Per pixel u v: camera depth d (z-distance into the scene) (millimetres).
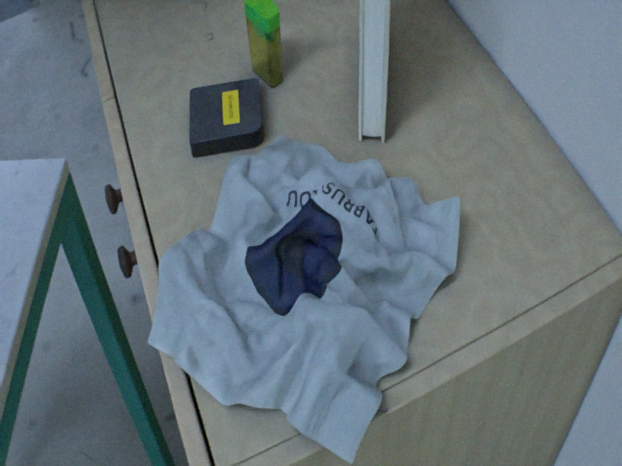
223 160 637
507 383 557
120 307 1552
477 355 508
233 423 489
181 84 703
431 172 615
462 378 508
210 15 770
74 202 695
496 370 529
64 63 2088
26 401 1422
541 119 653
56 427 1385
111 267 1618
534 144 629
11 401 548
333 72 699
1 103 2003
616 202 569
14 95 2019
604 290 538
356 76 694
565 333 552
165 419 1389
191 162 638
